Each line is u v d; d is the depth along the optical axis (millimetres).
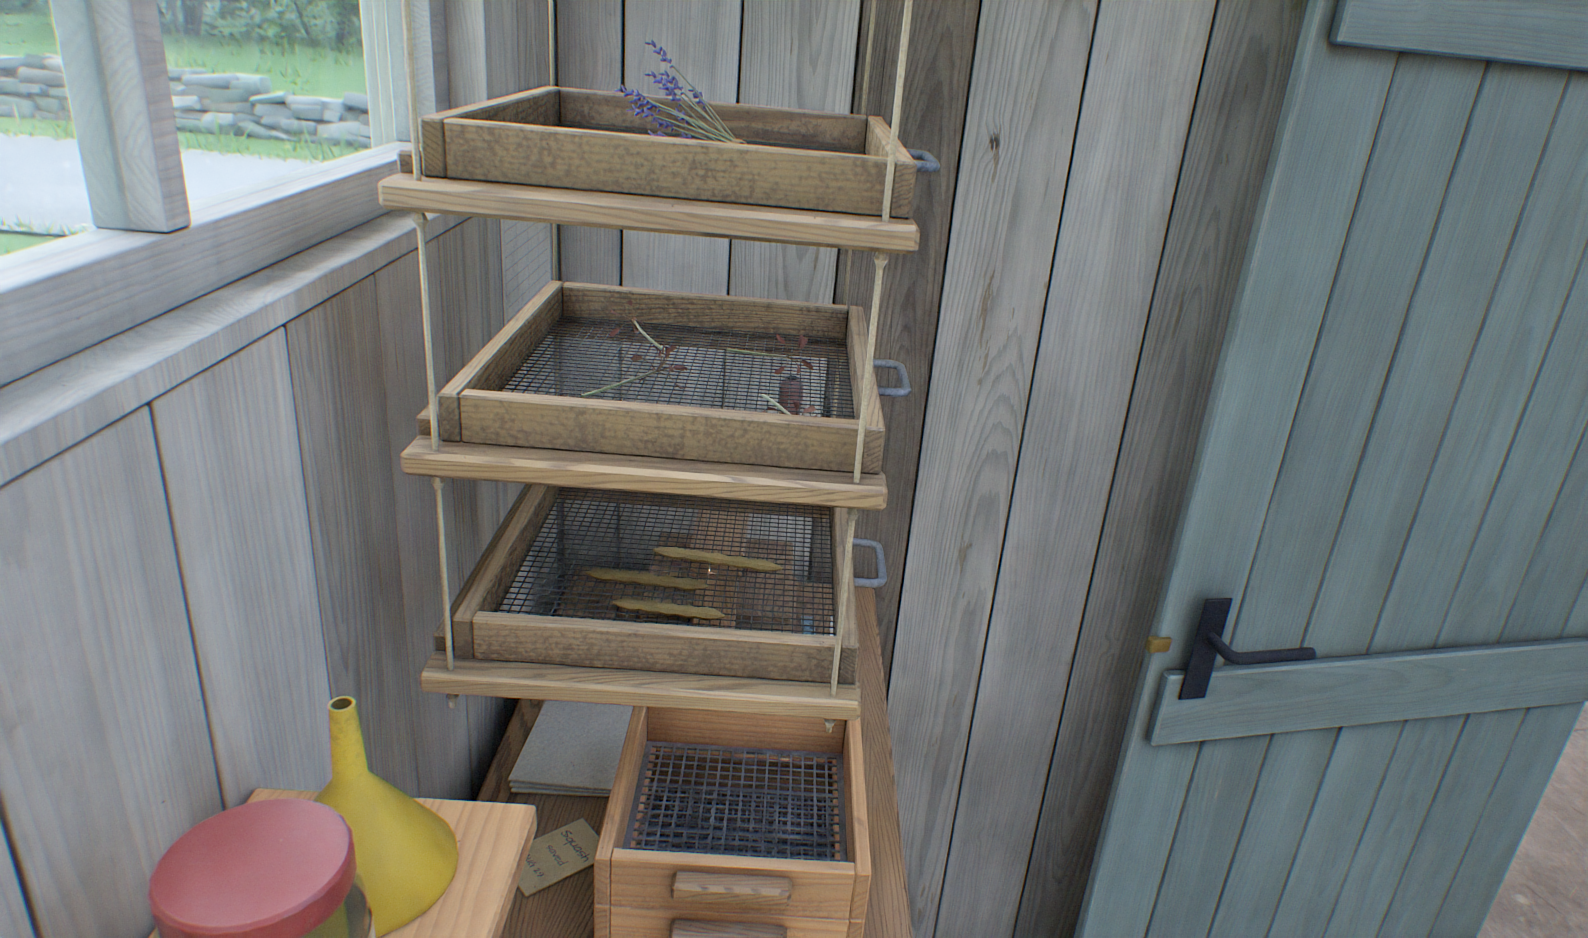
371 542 784
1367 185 1131
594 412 645
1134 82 1265
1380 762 1547
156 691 519
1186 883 1551
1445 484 1346
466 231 954
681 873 782
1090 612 1568
